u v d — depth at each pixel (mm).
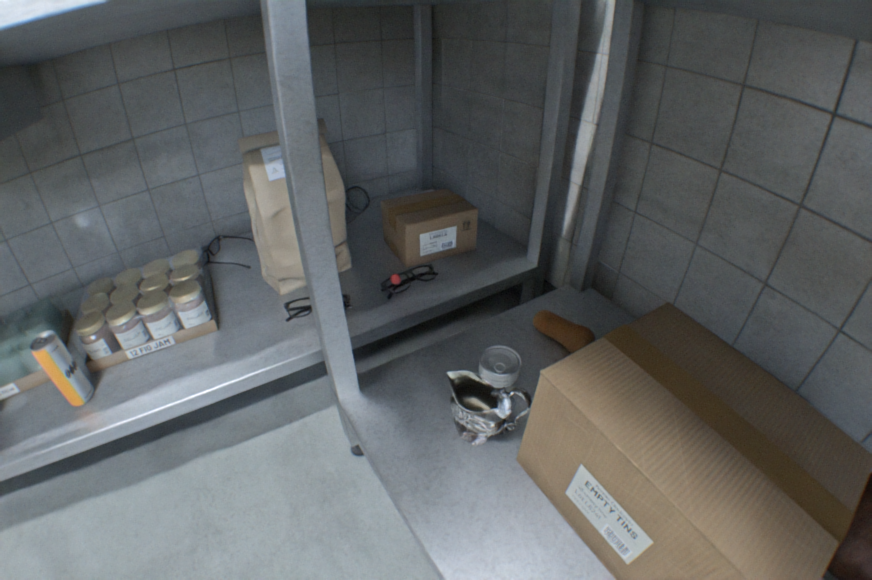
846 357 468
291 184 441
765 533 268
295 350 762
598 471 400
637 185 759
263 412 878
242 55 926
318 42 1010
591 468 410
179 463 752
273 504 697
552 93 760
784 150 480
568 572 430
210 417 857
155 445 782
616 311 848
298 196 448
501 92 1007
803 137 446
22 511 594
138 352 726
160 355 741
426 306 870
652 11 576
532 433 505
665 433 370
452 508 511
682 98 603
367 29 1058
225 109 979
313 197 459
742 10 392
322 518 681
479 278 953
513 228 1170
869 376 437
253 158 774
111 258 997
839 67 362
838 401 491
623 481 366
